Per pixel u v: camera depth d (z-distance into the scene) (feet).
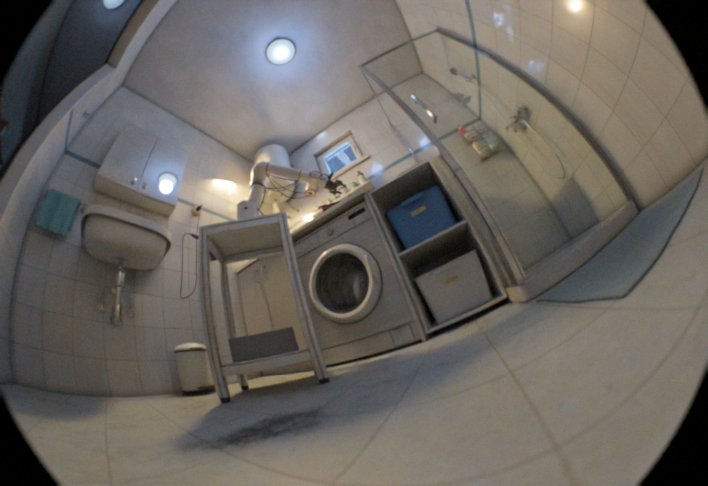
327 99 6.996
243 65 4.750
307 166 8.081
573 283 1.268
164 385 2.333
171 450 0.495
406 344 3.441
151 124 4.081
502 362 0.884
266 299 4.675
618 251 0.904
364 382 1.769
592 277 1.001
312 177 4.541
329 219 4.523
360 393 1.439
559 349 0.592
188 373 2.468
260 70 5.138
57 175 1.331
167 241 2.910
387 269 3.621
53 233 1.239
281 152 7.553
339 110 7.602
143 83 3.429
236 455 0.588
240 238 3.395
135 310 2.555
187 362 2.558
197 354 2.759
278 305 4.456
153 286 3.126
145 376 2.107
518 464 0.199
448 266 3.237
